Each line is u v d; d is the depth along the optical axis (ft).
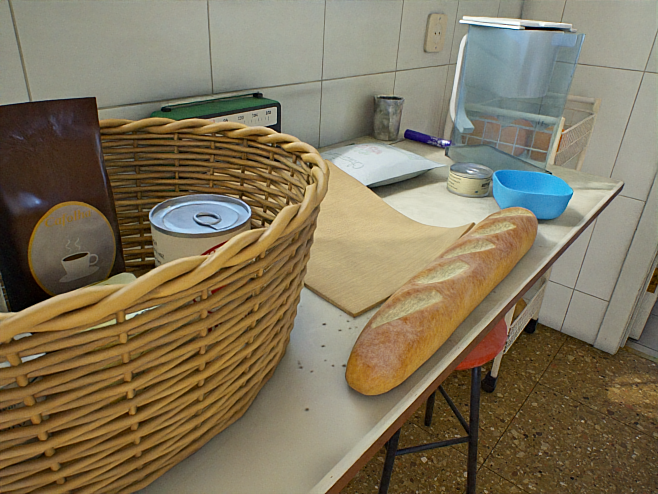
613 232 5.036
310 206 0.993
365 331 1.263
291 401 1.179
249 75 2.542
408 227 2.080
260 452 1.044
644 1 4.291
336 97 3.137
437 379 1.302
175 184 1.591
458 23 4.028
